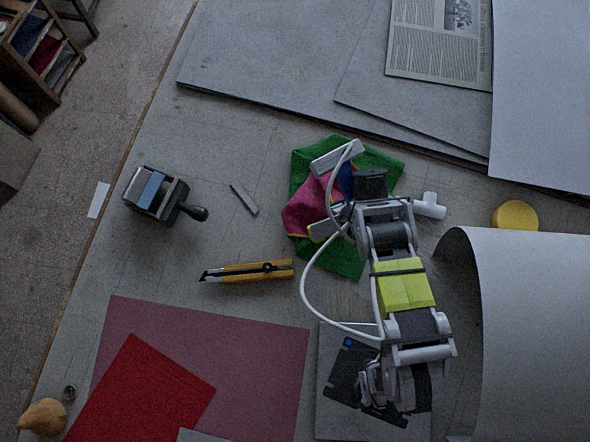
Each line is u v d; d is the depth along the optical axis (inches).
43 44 76.85
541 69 40.90
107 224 39.73
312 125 42.19
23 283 73.62
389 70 42.89
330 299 38.01
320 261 38.67
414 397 21.89
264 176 40.88
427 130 41.33
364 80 42.75
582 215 39.89
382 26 44.50
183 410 35.58
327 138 41.05
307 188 39.14
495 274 29.52
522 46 41.61
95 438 34.92
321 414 34.87
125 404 35.66
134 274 38.56
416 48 43.32
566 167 38.46
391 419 34.41
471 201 40.24
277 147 41.61
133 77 83.73
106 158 79.52
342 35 44.26
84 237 75.73
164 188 40.60
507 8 43.33
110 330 37.29
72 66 81.91
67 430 35.13
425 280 23.45
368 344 36.28
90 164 79.23
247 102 42.84
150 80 83.64
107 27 86.97
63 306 37.83
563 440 28.92
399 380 22.10
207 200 40.29
